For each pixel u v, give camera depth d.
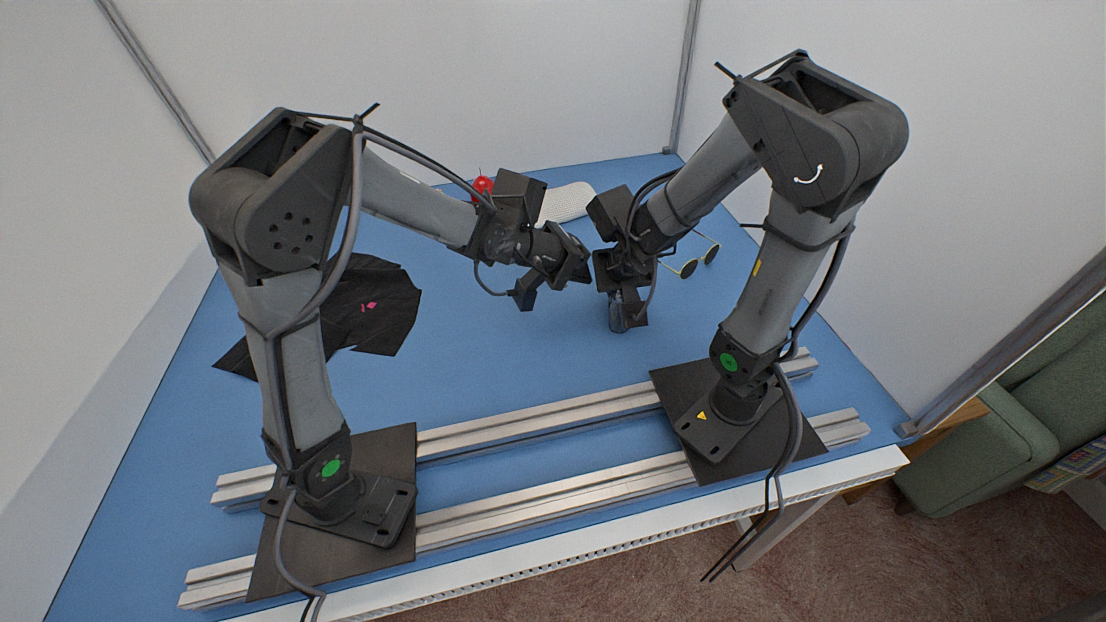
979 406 0.964
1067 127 0.402
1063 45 0.393
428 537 0.508
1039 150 0.426
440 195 0.445
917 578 1.264
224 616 0.492
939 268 0.551
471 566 0.524
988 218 0.484
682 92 1.107
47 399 0.546
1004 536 1.332
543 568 0.540
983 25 0.451
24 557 0.487
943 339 0.564
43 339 0.555
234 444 0.643
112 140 0.722
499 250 0.545
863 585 1.258
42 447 0.529
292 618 0.491
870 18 0.575
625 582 1.286
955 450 1.092
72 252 0.616
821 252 0.387
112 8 0.747
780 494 0.514
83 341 0.608
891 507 1.405
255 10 0.809
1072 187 0.407
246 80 0.885
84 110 0.678
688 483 0.566
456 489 0.586
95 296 0.639
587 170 1.178
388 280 0.878
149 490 0.597
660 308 0.809
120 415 0.643
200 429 0.662
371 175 0.362
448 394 0.693
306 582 0.473
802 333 0.756
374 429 0.653
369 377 0.721
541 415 0.620
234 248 0.313
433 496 0.581
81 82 0.681
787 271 0.395
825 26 0.649
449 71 0.962
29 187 0.572
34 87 0.603
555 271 0.670
